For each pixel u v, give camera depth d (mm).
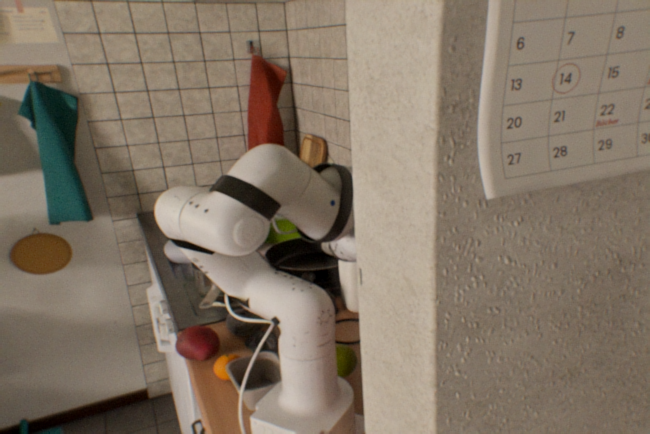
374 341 527
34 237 1941
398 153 409
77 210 1855
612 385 516
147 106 1941
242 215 626
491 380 459
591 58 385
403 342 468
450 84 353
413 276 427
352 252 802
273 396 846
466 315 426
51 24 1771
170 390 2348
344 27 1598
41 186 1907
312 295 753
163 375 2313
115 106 1905
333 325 781
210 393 976
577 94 392
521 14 353
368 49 421
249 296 807
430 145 368
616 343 499
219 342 1073
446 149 369
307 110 2006
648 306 498
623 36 388
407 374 475
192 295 1350
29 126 1838
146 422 2186
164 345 1641
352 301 1217
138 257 2106
